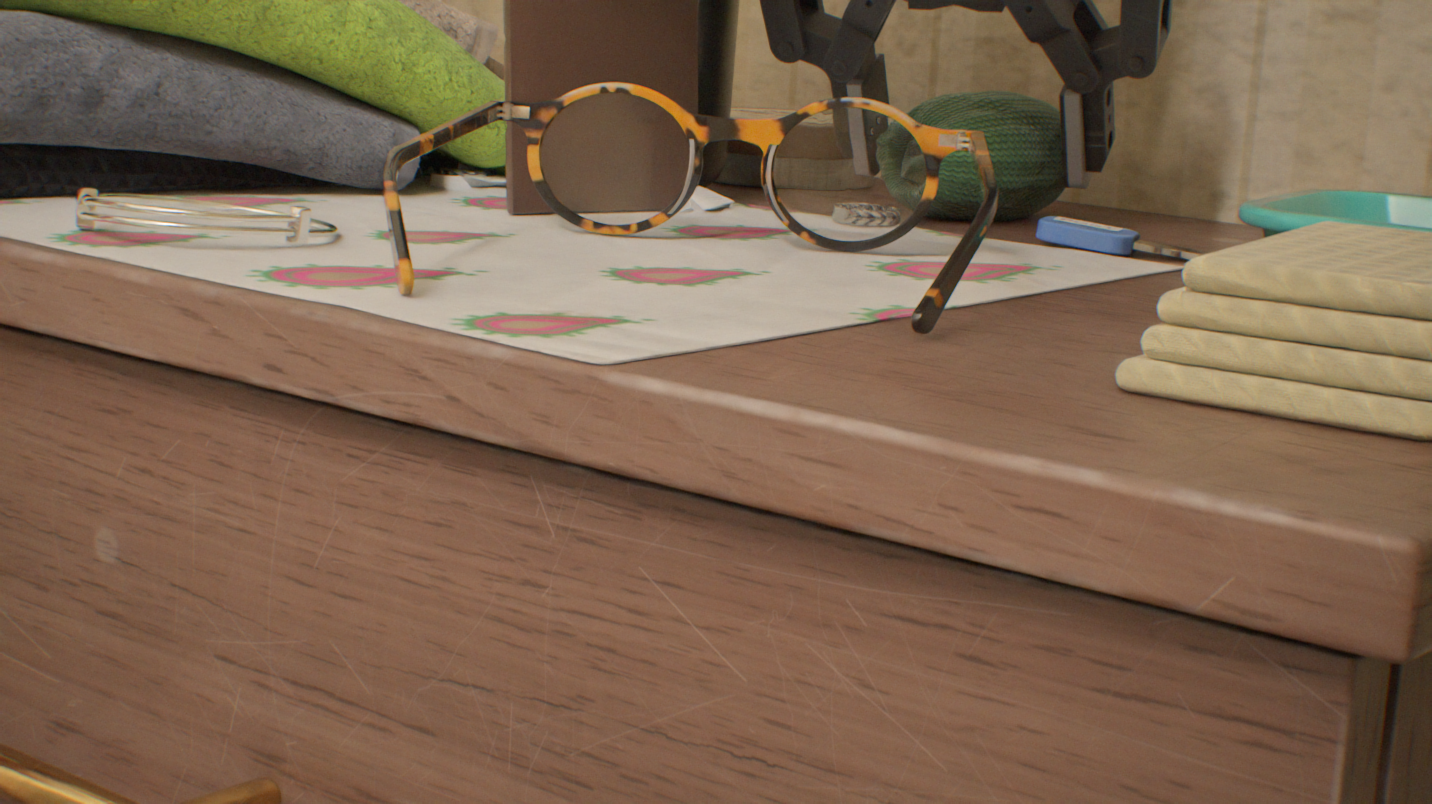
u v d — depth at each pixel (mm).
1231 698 402
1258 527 382
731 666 474
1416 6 760
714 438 453
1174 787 412
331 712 555
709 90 765
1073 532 404
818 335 525
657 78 728
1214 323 466
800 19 759
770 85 931
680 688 483
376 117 739
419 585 530
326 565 550
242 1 691
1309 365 454
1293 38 788
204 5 685
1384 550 369
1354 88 777
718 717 478
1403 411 442
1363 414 446
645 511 483
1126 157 834
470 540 517
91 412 601
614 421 470
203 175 716
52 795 558
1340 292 455
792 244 676
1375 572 370
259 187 737
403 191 755
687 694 482
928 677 443
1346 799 395
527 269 597
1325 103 784
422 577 529
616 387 468
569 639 502
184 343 554
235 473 567
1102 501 400
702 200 733
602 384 470
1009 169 748
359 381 516
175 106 689
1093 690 420
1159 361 473
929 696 443
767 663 467
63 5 678
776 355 497
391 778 544
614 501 488
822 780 462
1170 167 824
